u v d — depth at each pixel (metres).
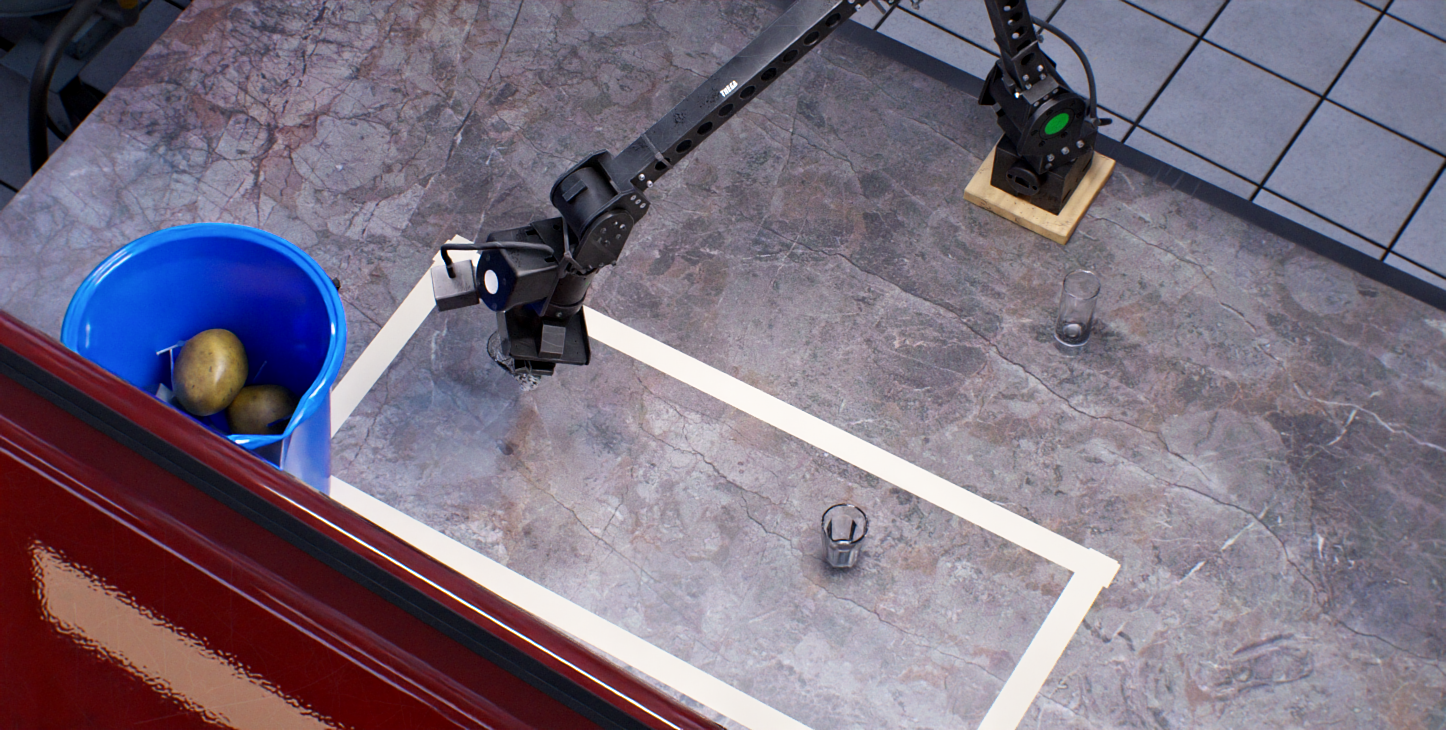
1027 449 3.557
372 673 2.054
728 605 3.433
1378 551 3.496
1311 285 3.697
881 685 3.383
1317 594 3.462
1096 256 3.712
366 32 3.871
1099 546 3.489
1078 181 3.739
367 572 2.171
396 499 3.496
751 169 3.769
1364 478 3.549
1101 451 3.559
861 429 3.566
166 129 3.777
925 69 3.867
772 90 3.838
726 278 3.678
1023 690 3.384
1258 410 3.596
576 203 3.313
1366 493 3.538
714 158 3.777
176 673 2.043
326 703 2.035
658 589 3.442
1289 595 3.461
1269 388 3.614
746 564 3.463
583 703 2.119
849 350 3.626
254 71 3.831
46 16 4.621
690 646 3.403
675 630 3.414
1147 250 3.719
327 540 2.184
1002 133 3.811
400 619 2.124
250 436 3.219
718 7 3.909
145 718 2.022
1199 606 3.449
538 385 3.587
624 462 3.532
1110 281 3.692
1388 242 4.709
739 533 3.484
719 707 3.362
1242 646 3.423
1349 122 4.836
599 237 3.315
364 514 3.484
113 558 2.092
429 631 2.123
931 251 3.709
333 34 3.867
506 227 3.710
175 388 3.417
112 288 3.346
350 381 3.582
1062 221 3.717
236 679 2.042
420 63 3.846
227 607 2.074
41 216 3.700
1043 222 3.715
